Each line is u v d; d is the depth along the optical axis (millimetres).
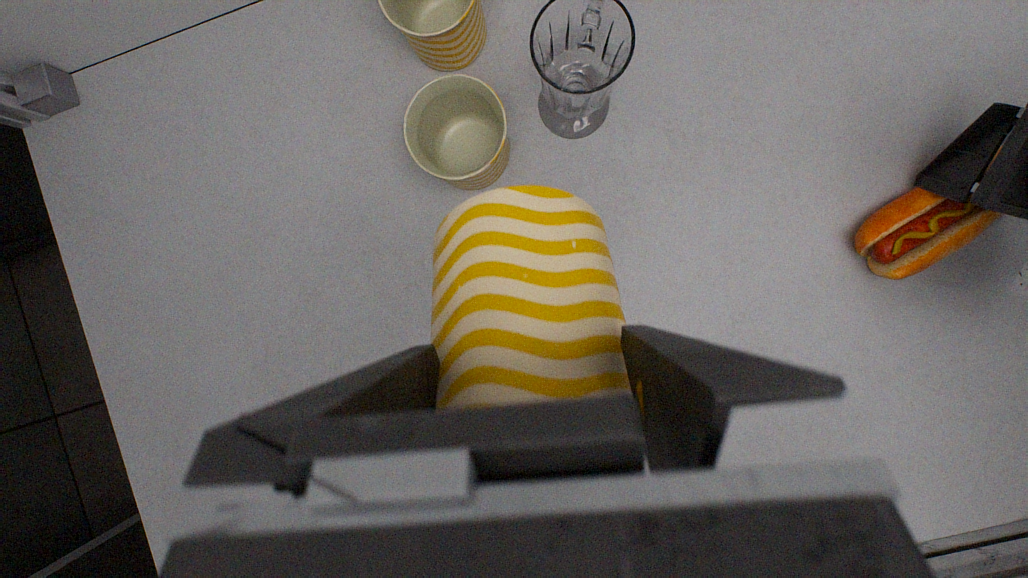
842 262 511
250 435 86
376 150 556
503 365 169
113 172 590
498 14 537
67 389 1431
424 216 554
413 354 158
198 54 574
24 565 1467
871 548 62
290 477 80
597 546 66
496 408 78
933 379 506
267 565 71
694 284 527
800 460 522
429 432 77
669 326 531
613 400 76
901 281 506
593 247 205
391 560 69
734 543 64
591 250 203
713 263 524
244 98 570
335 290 567
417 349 170
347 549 71
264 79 567
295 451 78
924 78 497
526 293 182
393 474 73
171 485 597
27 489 1457
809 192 512
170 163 582
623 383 173
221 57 571
